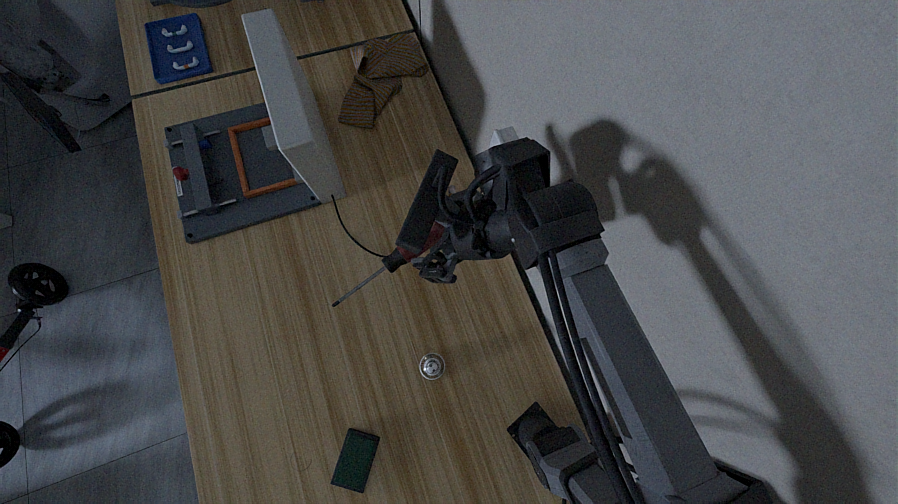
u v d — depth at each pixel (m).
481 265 0.686
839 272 0.188
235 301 0.637
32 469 1.289
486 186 0.336
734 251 0.243
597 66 0.311
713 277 0.267
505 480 0.586
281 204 0.676
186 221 0.655
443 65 0.755
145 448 1.330
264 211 0.670
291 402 0.597
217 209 0.650
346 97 0.767
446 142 0.756
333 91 0.773
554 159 0.437
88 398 1.364
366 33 0.823
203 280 0.643
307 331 0.630
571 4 0.316
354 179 0.718
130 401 1.370
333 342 0.628
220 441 0.574
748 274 0.239
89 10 1.429
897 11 0.140
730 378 0.285
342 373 0.615
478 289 0.672
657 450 0.210
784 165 0.196
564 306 0.219
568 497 0.403
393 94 0.778
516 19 0.413
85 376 1.384
